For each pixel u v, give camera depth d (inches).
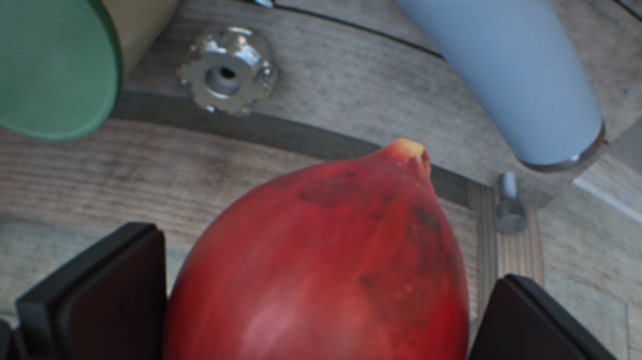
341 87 11.69
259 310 2.34
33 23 4.81
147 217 12.18
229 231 2.57
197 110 17.08
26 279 12.79
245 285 2.37
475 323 15.19
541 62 7.02
